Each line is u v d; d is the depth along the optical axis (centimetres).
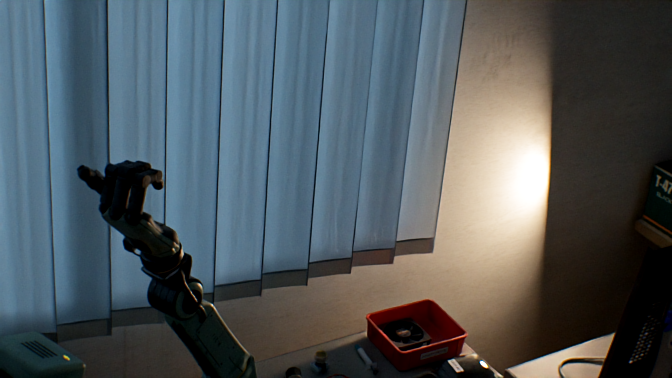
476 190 285.7
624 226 323.1
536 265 310.5
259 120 232.9
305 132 240.0
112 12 207.6
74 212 220.7
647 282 227.9
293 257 253.9
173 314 182.9
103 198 171.0
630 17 287.2
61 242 222.5
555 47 278.1
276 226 248.8
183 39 216.9
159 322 240.9
